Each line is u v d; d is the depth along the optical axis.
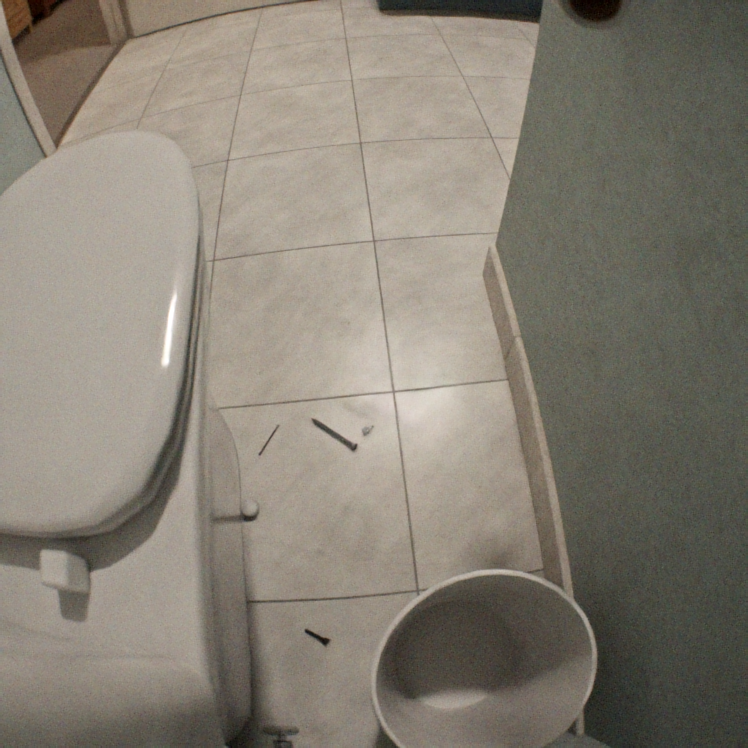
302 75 1.235
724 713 0.210
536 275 0.650
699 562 0.303
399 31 1.369
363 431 0.761
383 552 0.689
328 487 0.734
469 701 0.580
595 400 0.506
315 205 0.984
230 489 0.667
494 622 0.634
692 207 0.288
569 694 0.398
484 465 0.743
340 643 0.629
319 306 0.874
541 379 0.677
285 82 1.221
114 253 0.369
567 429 0.594
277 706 0.582
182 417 0.340
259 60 1.300
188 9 1.471
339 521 0.711
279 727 0.429
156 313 0.344
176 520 0.321
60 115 1.287
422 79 1.209
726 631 0.247
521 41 1.355
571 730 0.499
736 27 0.162
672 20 0.226
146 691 0.181
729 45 0.180
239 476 0.730
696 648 0.283
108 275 0.359
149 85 1.291
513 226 0.716
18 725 0.075
